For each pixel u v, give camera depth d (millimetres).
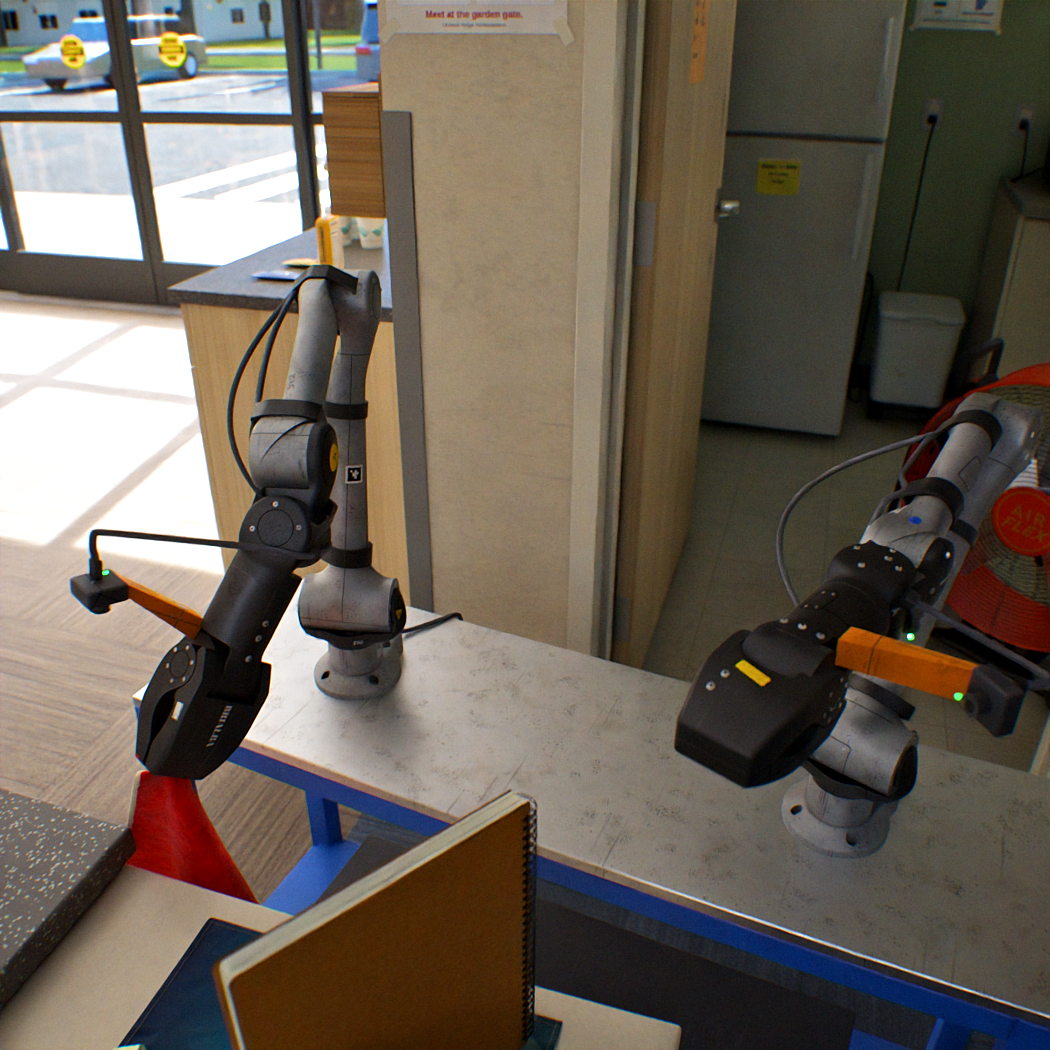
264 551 844
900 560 785
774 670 680
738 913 869
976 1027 809
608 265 1583
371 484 2156
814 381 3482
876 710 898
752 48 3047
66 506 3139
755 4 2986
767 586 2712
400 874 563
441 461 1863
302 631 1263
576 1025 754
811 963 859
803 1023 1196
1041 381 2062
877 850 932
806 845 937
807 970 865
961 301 3834
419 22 1498
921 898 880
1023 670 2305
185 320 2114
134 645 2457
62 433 3677
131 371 4299
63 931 813
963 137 3564
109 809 1950
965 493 866
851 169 3121
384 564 2250
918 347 3611
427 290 1708
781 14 2976
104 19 4517
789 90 3070
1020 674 2291
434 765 1041
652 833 955
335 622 1111
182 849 907
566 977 1259
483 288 1673
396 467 2114
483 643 1240
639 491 1954
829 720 687
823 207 3202
